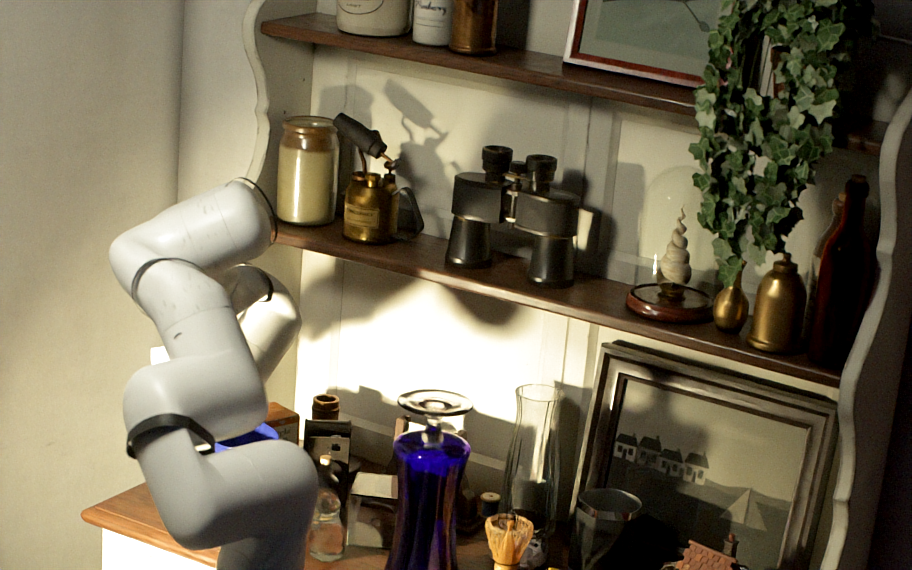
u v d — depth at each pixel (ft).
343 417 9.549
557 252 8.211
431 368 9.187
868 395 7.626
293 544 6.749
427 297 9.066
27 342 9.162
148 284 6.741
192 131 9.620
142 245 6.830
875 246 7.774
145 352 9.969
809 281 7.787
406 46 8.161
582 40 8.011
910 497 8.202
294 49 8.790
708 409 8.389
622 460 8.644
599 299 8.182
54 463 9.602
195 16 9.376
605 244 8.462
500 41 8.380
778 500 8.295
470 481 9.249
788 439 8.223
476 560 8.597
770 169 7.287
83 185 9.166
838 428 8.091
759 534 8.367
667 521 8.582
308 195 8.782
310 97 9.012
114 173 9.333
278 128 8.871
